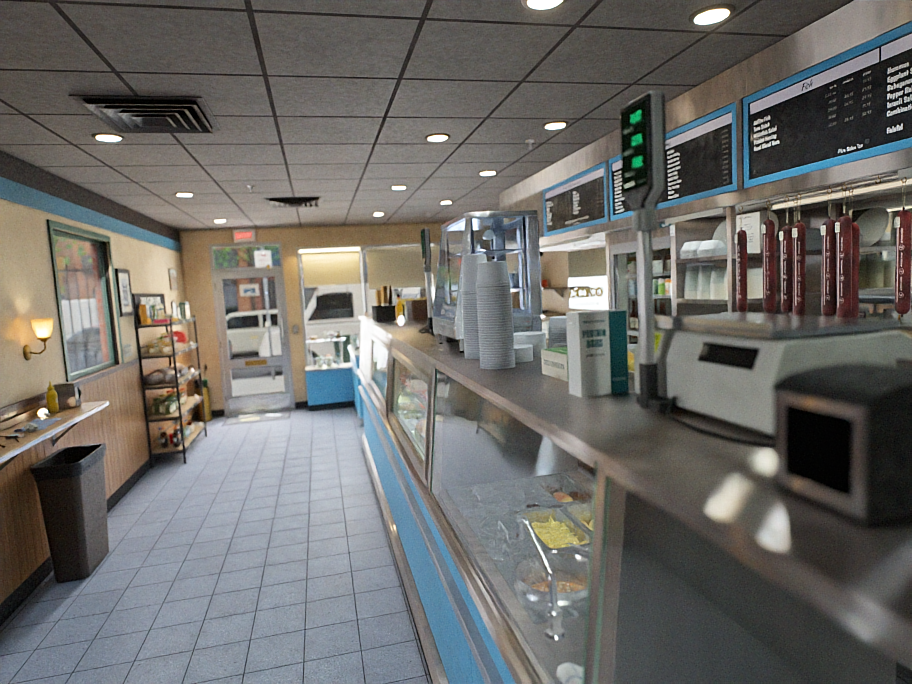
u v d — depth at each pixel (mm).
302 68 2521
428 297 3370
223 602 3257
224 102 2899
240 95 2812
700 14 2193
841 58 2244
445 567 2101
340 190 5613
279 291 8443
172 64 2397
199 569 3673
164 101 2820
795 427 707
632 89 3070
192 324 8202
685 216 3294
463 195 6383
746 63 2720
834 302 2419
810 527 603
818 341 896
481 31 2255
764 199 2740
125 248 5750
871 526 597
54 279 4128
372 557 3698
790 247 2615
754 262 3659
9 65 2313
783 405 686
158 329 6696
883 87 2099
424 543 2627
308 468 5660
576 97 3150
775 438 703
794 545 566
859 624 497
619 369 1343
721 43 2516
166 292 7184
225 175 4620
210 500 4921
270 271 8392
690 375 1078
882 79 2101
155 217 6677
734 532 615
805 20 2330
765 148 2660
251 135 3520
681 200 3278
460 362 2041
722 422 1036
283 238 8395
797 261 2566
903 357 937
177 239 7933
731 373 969
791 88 2493
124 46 2204
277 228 8365
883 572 508
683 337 1120
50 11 1912
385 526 4169
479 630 1698
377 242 8710
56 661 2803
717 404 1010
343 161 4369
